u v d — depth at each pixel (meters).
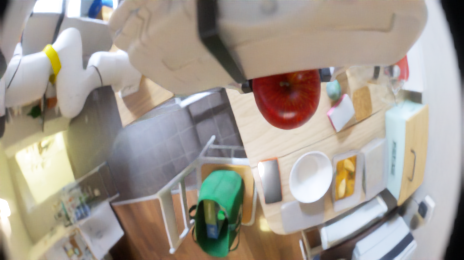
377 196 0.410
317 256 0.830
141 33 0.066
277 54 0.080
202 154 0.989
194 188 1.538
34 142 1.285
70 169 2.865
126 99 0.648
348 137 0.402
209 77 0.108
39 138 1.404
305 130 0.443
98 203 2.296
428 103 0.152
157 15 0.060
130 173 1.817
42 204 1.614
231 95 0.486
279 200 0.508
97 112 1.819
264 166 0.496
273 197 0.511
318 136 0.434
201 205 0.781
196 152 1.439
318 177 0.446
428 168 0.165
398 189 0.261
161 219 1.831
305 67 0.088
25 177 1.201
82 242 1.547
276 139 0.476
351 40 0.055
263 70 0.097
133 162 1.746
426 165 0.181
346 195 0.423
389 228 0.348
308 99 0.114
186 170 0.803
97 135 1.932
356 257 0.415
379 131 0.353
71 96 0.281
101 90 1.695
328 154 0.435
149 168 1.674
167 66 0.094
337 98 0.358
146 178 1.730
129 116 0.663
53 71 0.230
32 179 1.450
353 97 0.367
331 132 0.418
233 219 0.632
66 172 2.702
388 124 0.315
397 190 0.267
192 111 1.361
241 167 0.837
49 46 0.179
